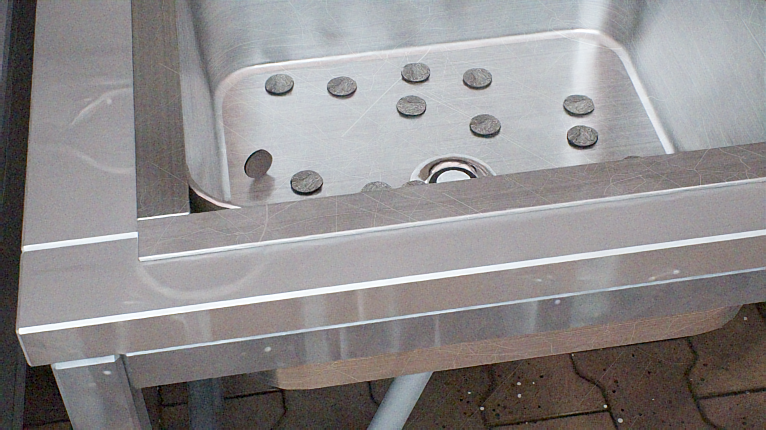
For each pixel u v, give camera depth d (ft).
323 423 5.125
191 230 2.030
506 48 3.289
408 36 3.259
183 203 2.075
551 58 3.255
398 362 2.489
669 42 2.959
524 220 2.045
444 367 2.531
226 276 1.969
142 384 2.060
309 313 1.979
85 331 1.922
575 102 3.113
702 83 2.786
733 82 2.624
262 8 3.127
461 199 2.069
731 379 5.245
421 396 5.212
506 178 2.103
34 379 5.316
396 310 2.010
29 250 2.026
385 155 3.001
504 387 5.237
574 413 5.136
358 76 3.218
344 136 3.053
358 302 1.979
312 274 1.969
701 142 2.821
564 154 2.991
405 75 3.203
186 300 1.935
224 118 3.110
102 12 2.479
